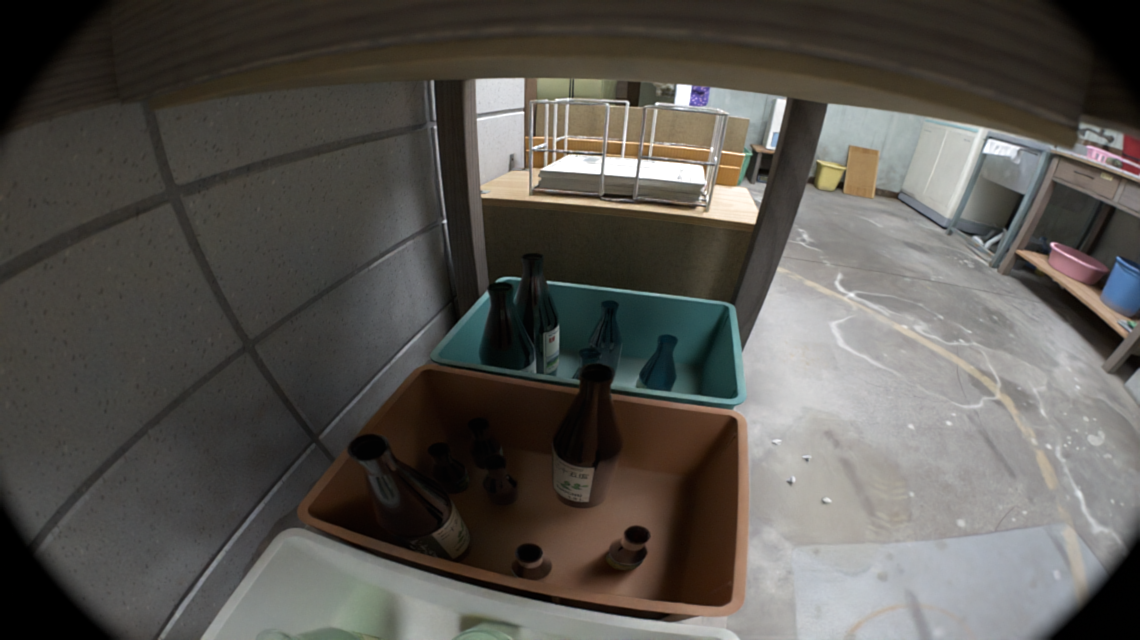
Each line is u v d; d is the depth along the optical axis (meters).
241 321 0.362
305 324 0.453
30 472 0.151
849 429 0.778
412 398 0.485
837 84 0.129
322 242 0.451
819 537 0.562
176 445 0.292
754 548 0.554
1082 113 0.083
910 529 0.554
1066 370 0.937
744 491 0.358
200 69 0.139
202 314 0.314
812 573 0.504
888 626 0.400
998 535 0.505
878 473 0.672
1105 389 0.839
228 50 0.131
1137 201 0.782
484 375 0.497
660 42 0.127
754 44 0.113
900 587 0.458
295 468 0.457
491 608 0.290
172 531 0.273
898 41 0.093
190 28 0.123
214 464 0.332
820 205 2.355
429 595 0.322
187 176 0.265
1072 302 1.405
